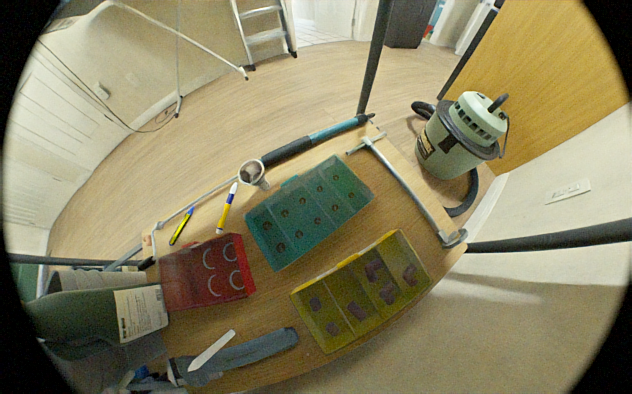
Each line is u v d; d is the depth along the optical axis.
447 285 0.267
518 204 0.261
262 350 0.159
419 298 0.202
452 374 0.085
